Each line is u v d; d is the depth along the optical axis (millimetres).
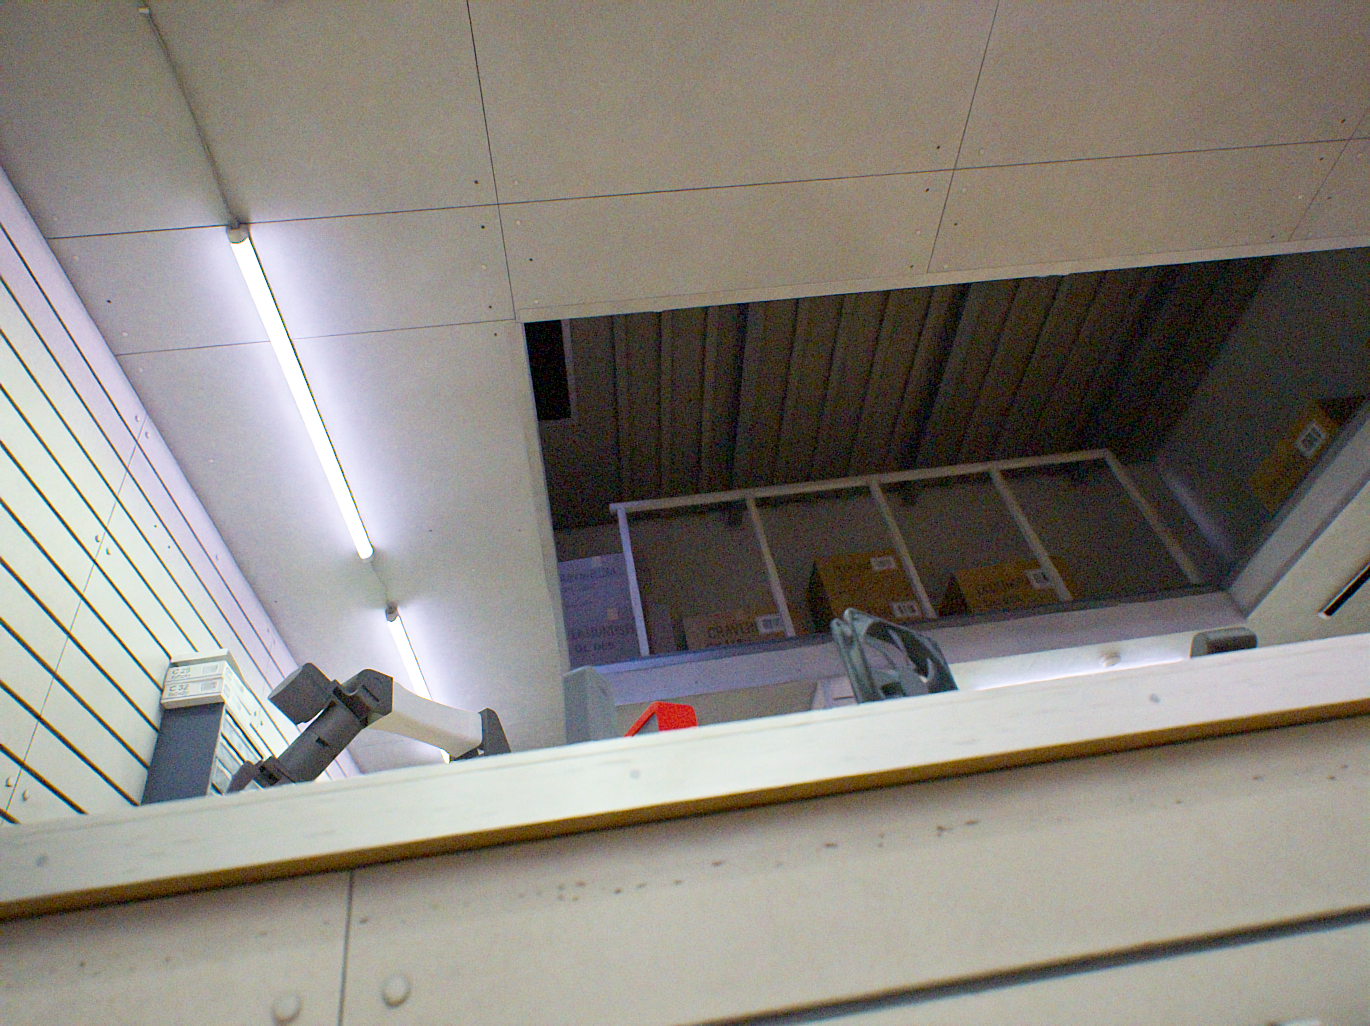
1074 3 1873
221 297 2086
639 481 5476
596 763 638
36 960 583
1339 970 578
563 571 4614
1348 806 652
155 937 593
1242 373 5225
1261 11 1948
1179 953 595
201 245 1982
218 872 601
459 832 605
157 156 1823
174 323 2119
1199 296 5027
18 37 1628
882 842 635
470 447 2568
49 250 1932
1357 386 4482
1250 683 682
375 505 2688
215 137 1813
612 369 4774
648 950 587
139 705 2090
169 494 2381
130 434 2198
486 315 2236
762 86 1905
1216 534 5590
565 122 1899
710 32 1805
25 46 1640
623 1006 564
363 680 1225
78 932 595
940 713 665
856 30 1847
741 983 573
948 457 5756
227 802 619
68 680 1818
